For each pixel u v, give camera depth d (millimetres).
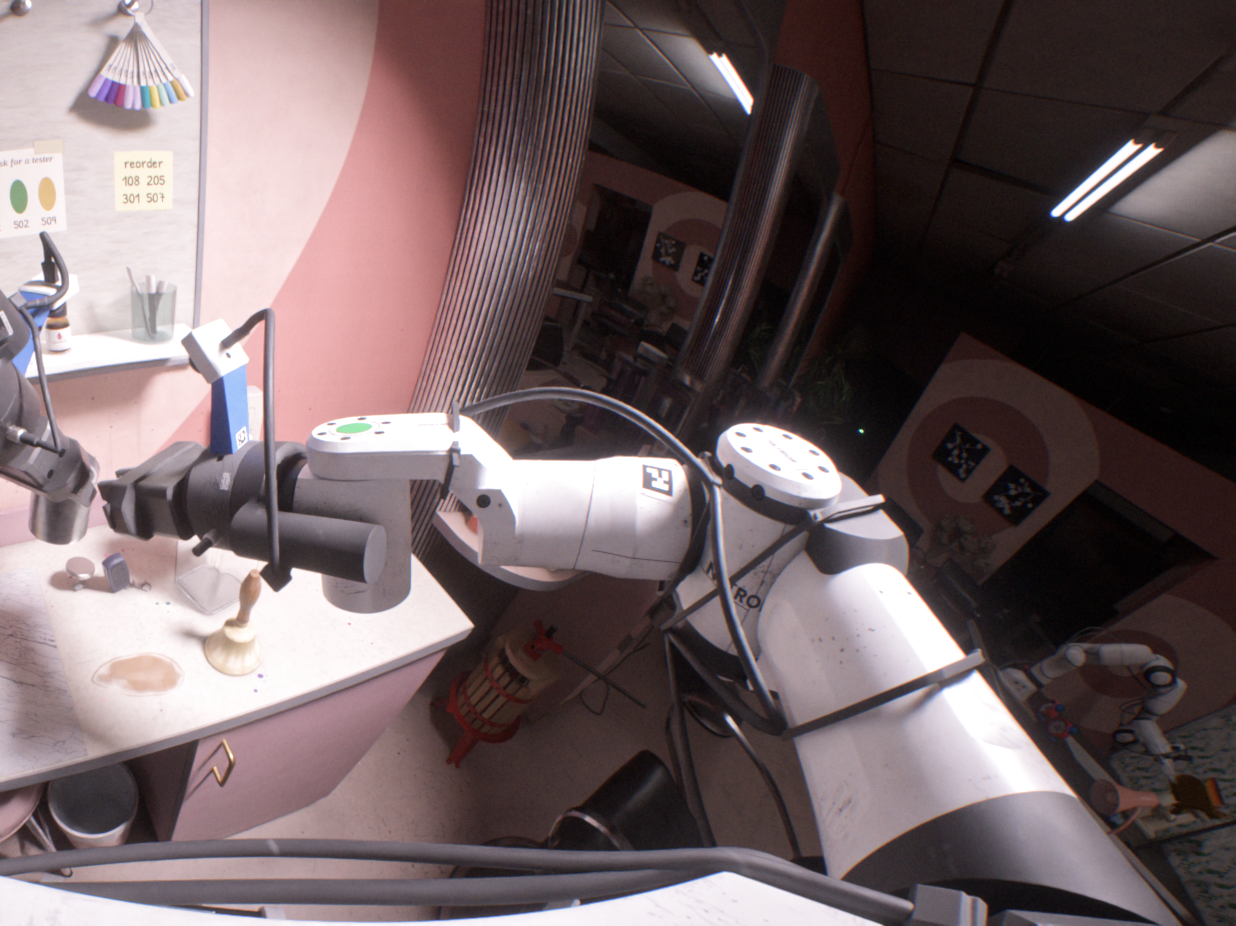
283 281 680
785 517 107
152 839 1300
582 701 1439
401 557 301
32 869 129
